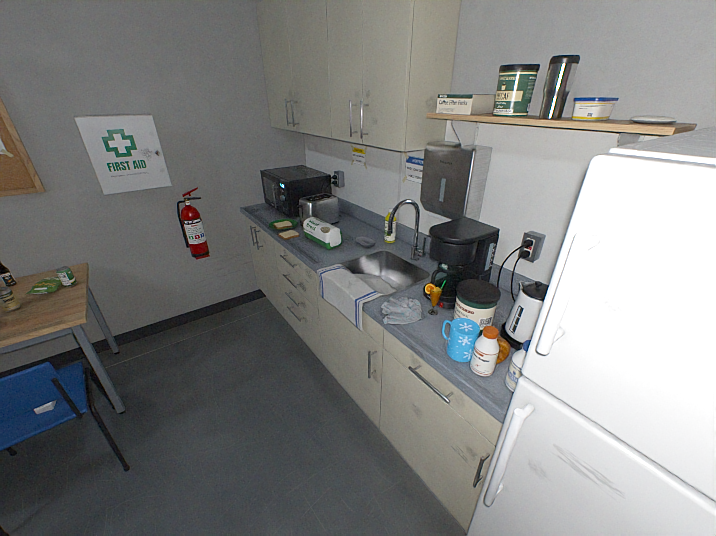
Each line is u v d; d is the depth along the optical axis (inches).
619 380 20.91
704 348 17.05
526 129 49.91
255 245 105.66
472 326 43.68
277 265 92.80
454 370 42.89
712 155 17.31
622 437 21.78
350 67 62.21
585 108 38.47
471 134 56.37
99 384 73.45
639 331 19.22
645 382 19.73
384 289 67.82
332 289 64.34
